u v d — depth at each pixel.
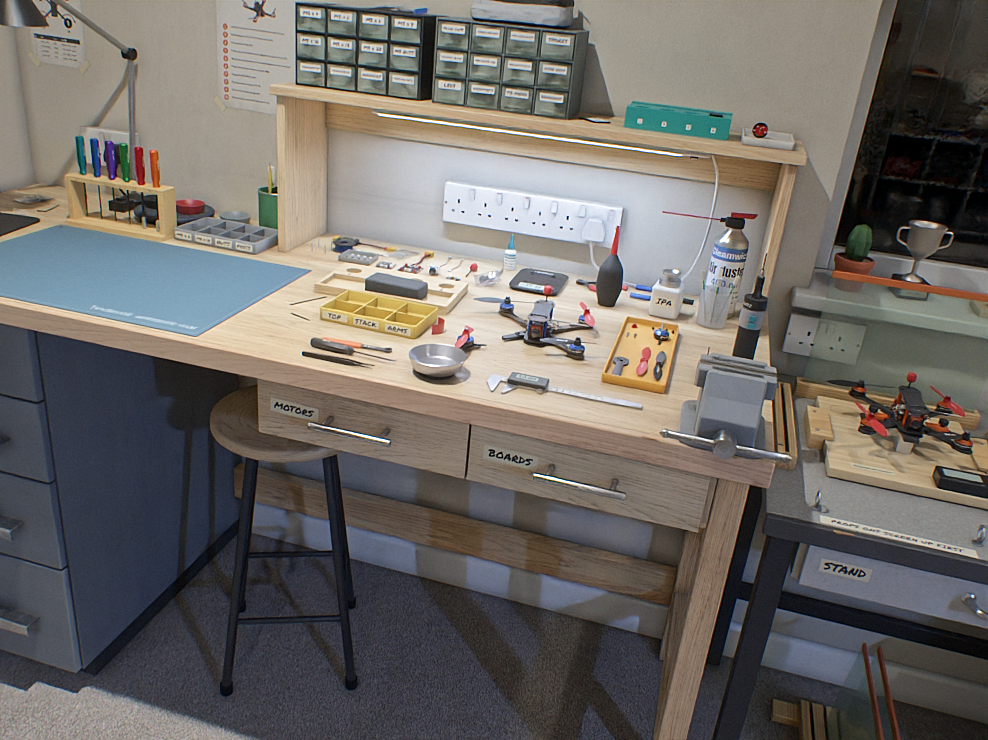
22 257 1.616
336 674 1.921
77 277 1.544
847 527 1.270
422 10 1.596
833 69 1.565
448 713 1.848
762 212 1.693
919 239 1.672
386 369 1.304
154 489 1.914
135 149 1.756
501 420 1.230
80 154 1.798
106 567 1.799
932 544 1.249
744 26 1.579
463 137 1.788
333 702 1.847
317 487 2.199
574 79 1.568
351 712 1.826
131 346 1.368
